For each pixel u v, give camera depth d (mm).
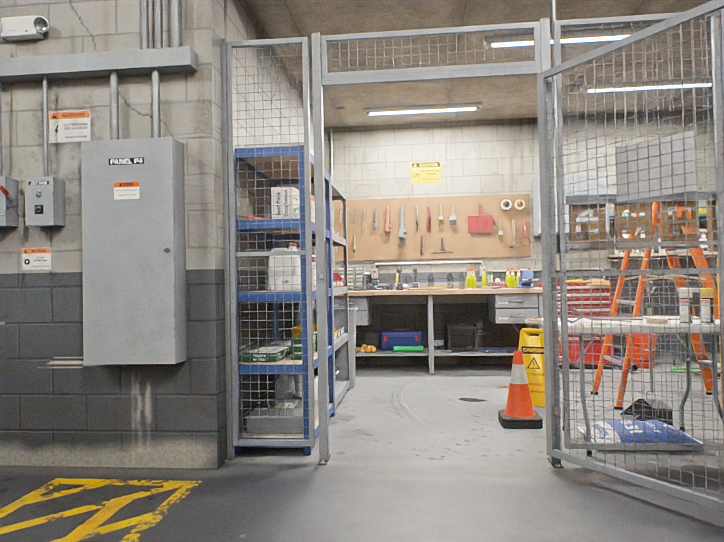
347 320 4983
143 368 2984
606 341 4555
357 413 4104
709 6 2184
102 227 2861
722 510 2157
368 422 3839
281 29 3987
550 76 2865
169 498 2549
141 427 2980
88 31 3045
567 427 2908
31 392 3047
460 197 6368
